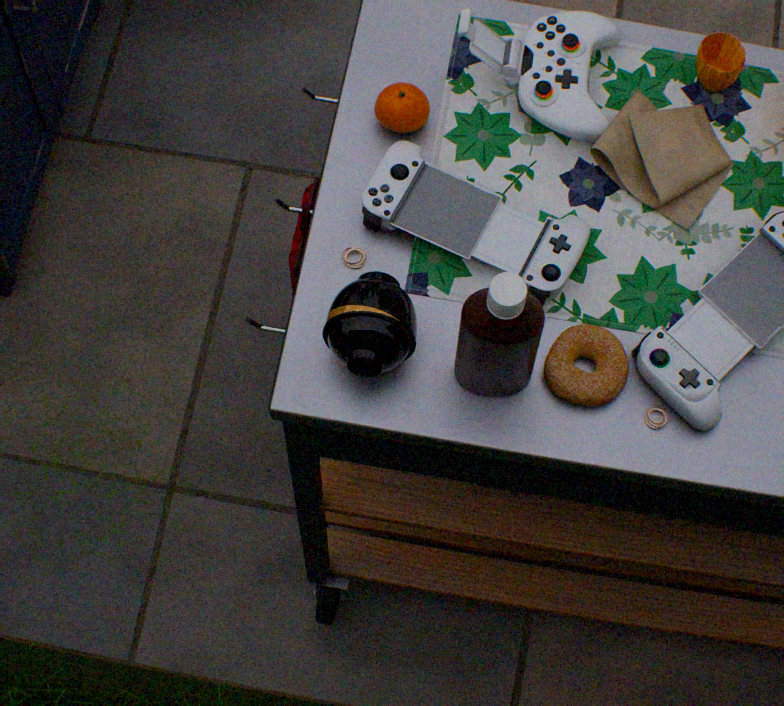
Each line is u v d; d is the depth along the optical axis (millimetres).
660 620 2322
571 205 1753
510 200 1755
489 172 1768
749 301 1686
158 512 2554
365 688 2449
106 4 2918
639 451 1648
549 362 1664
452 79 1813
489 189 1760
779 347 1690
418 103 1750
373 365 1629
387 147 1780
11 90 2428
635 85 1811
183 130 2815
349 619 2490
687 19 2907
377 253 1732
